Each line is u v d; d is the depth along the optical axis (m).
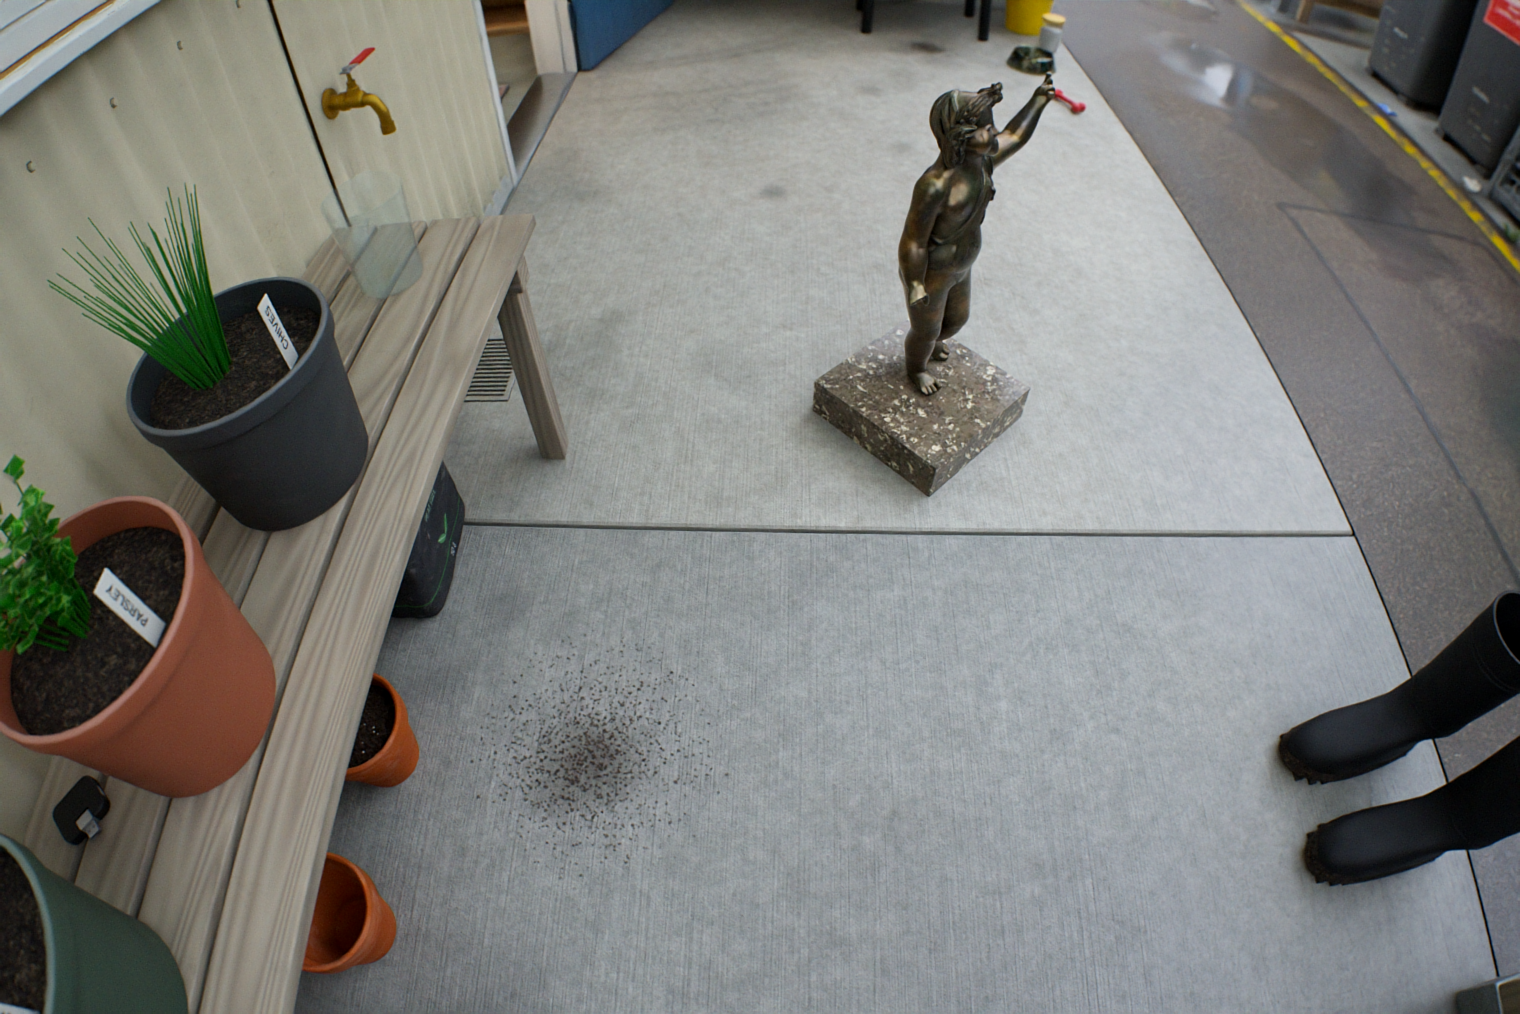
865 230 1.901
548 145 2.225
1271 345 1.658
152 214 0.760
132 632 0.526
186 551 0.540
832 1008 0.877
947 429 1.373
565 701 1.145
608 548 1.318
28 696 0.486
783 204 1.977
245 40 0.877
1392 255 1.956
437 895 0.956
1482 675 0.808
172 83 0.757
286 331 0.756
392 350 0.967
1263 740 1.076
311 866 0.569
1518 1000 0.672
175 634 0.497
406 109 1.394
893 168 2.103
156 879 0.544
